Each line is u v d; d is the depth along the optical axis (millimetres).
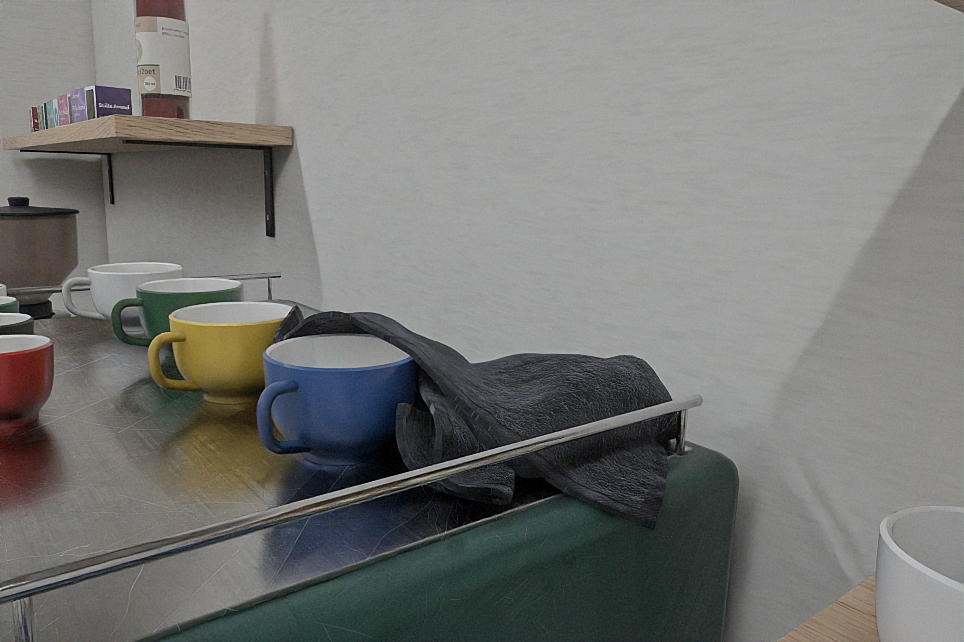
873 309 442
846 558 470
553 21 629
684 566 446
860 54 433
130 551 259
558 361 475
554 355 484
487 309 741
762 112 486
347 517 366
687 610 457
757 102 488
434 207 798
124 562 256
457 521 365
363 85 893
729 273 517
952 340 410
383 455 448
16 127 1953
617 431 443
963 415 409
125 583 303
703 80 519
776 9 471
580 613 389
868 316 445
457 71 742
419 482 333
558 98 634
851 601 345
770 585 516
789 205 477
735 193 508
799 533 494
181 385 515
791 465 494
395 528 356
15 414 474
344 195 959
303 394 402
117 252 2046
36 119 1814
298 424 410
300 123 1042
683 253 547
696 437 553
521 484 411
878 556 274
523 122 672
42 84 1973
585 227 623
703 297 536
